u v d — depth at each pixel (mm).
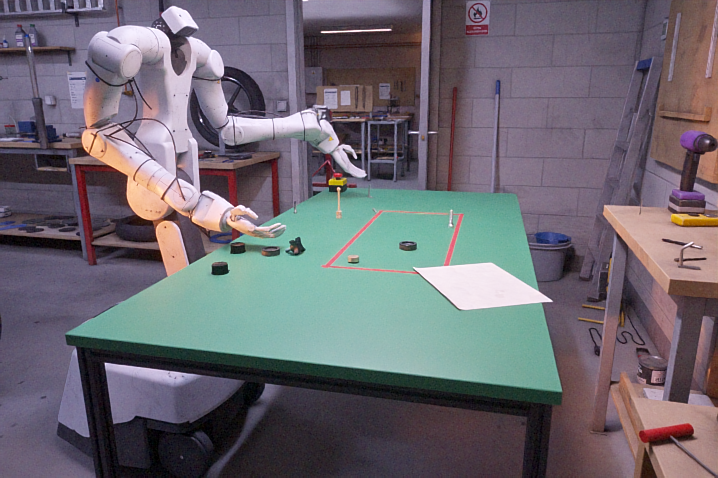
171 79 1616
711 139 1515
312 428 2028
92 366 1002
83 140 1547
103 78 1434
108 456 1059
